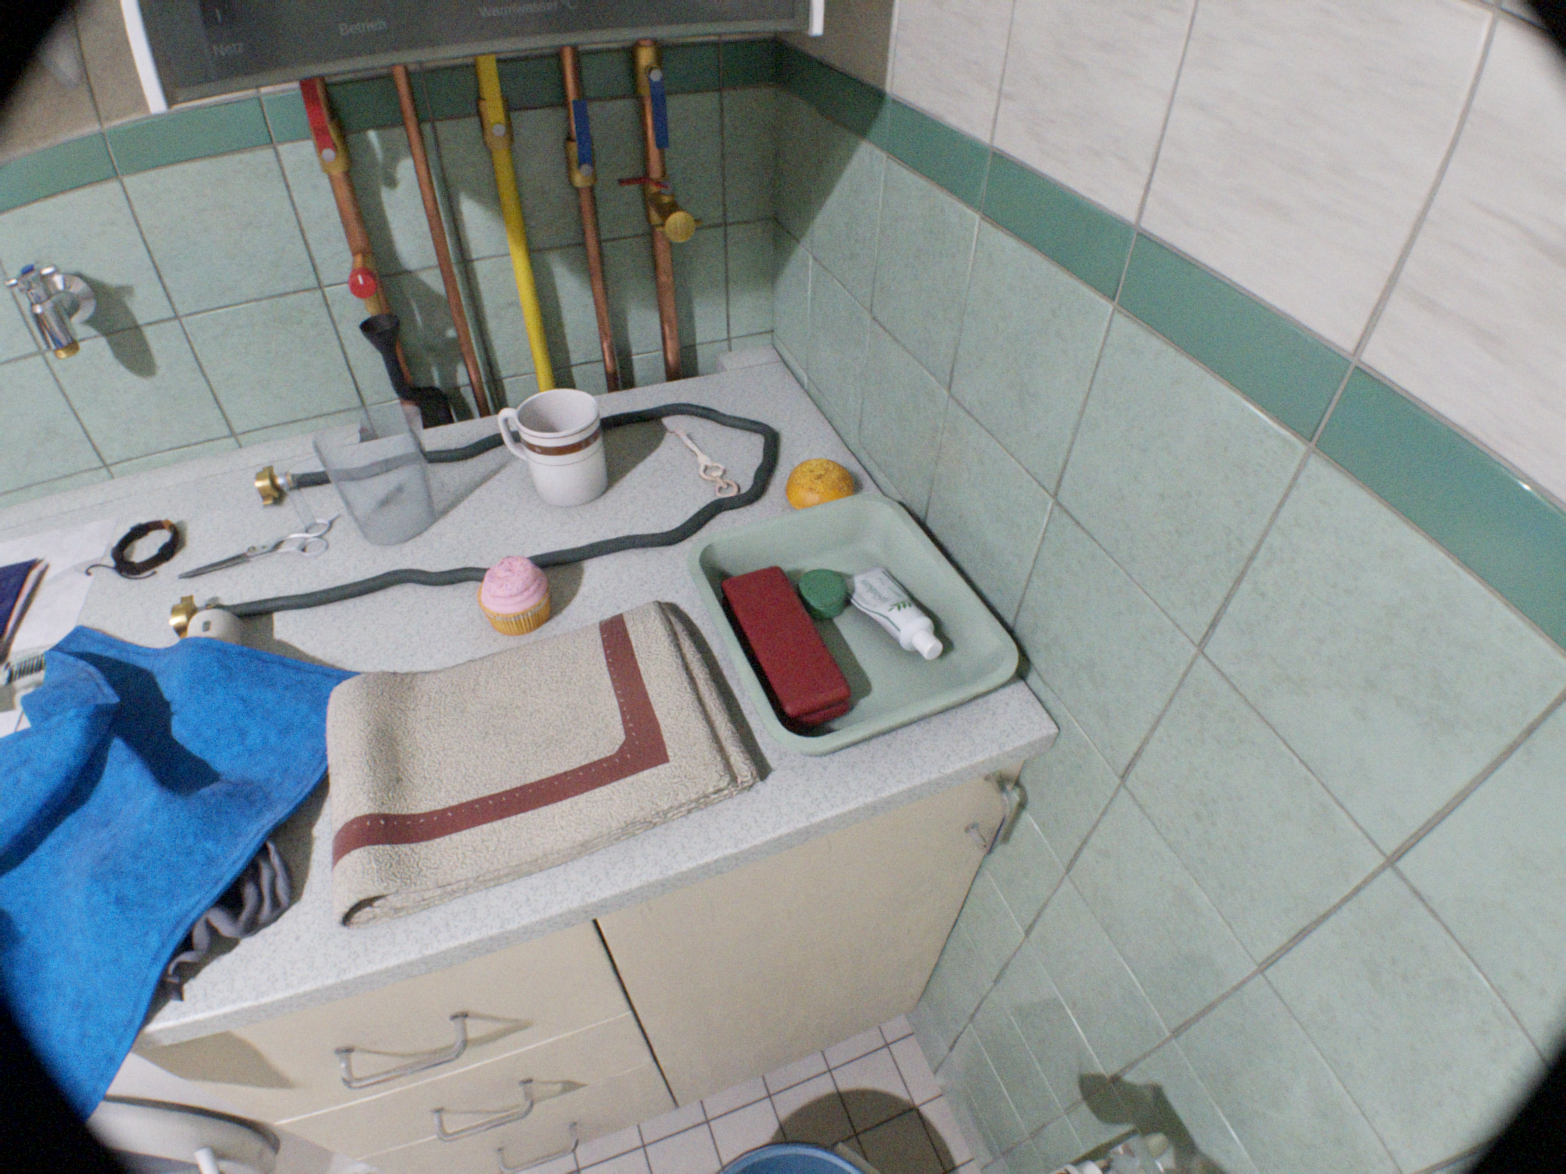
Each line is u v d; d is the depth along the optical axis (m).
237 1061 0.539
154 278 0.730
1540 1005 0.292
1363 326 0.326
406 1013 0.579
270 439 0.891
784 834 0.565
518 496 0.828
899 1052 1.233
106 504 0.804
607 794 0.556
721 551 0.719
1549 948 0.289
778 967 0.814
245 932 0.484
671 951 0.680
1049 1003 0.768
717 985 0.783
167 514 0.794
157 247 0.714
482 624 0.698
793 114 0.829
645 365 1.025
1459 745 0.324
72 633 0.657
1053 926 0.726
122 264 0.708
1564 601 0.269
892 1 0.598
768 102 0.865
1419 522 0.322
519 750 0.583
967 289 0.614
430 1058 0.583
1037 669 0.650
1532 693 0.288
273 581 0.728
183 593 0.712
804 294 0.927
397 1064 0.639
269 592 0.717
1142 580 0.506
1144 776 0.550
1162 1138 0.559
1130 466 0.491
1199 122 0.376
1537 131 0.234
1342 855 0.398
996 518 0.653
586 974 0.648
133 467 0.840
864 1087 1.194
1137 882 0.584
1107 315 0.477
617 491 0.838
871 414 0.833
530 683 0.626
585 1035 0.746
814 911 0.744
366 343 0.867
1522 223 0.251
